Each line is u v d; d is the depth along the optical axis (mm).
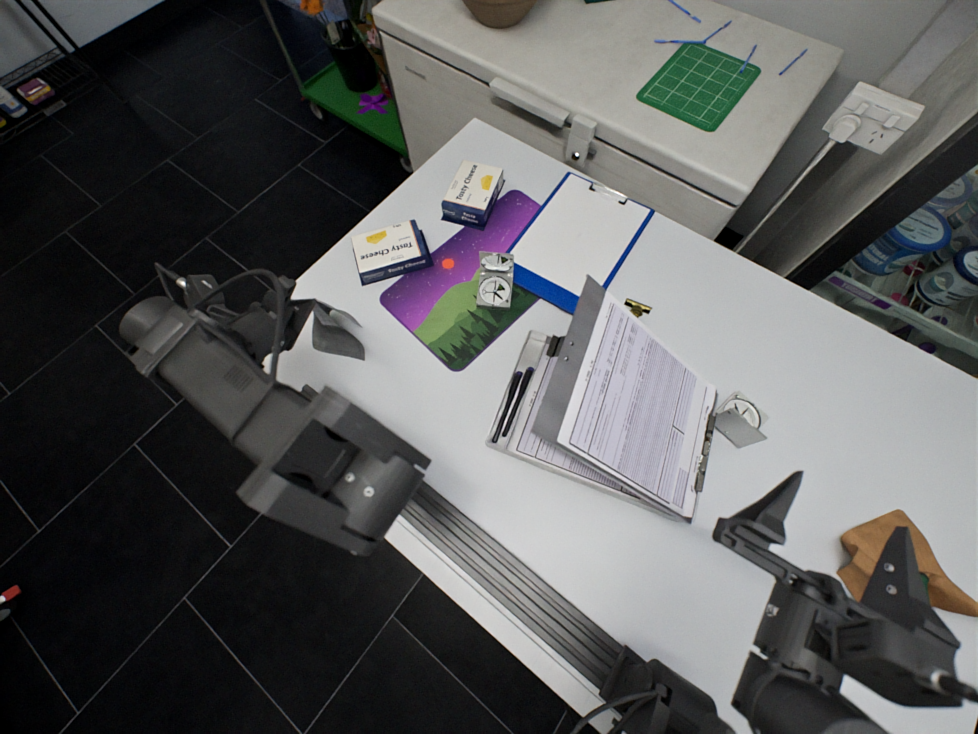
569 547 619
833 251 848
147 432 1595
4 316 1808
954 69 841
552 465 664
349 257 832
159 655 1311
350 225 1971
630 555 613
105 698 1270
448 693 1260
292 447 261
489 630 582
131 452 1565
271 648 1313
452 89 1238
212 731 1234
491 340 753
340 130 2225
